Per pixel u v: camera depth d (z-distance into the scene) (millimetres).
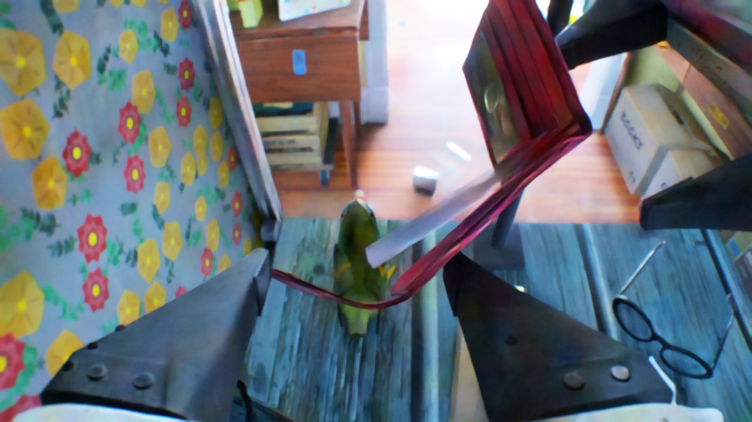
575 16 2529
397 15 2864
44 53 152
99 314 201
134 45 227
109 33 200
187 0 285
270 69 1311
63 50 165
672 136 1489
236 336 98
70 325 175
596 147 1926
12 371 137
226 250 393
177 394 69
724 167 106
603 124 1932
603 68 1777
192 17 298
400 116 2097
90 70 188
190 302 99
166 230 283
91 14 181
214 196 365
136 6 222
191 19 297
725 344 380
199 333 87
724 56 136
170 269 287
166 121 277
